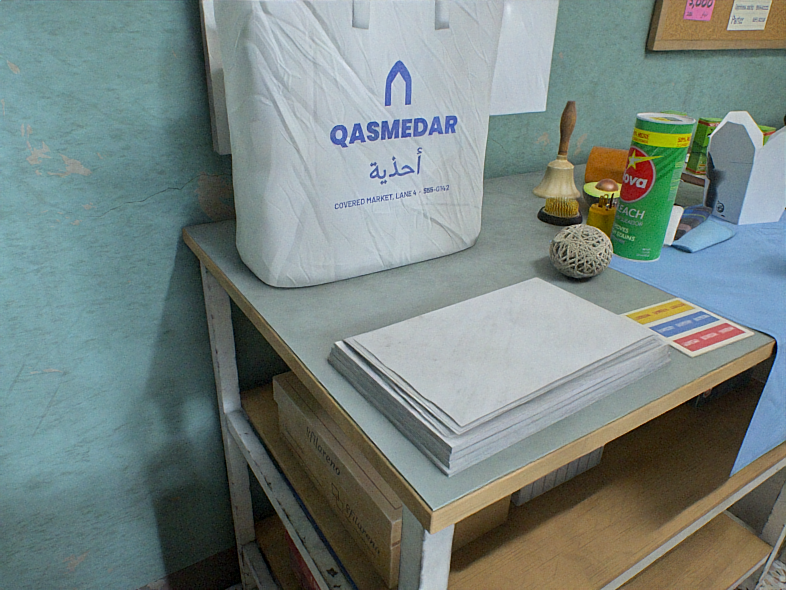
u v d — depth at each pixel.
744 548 1.085
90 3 0.662
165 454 0.961
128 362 0.861
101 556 0.972
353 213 0.641
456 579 0.660
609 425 0.454
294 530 0.731
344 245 0.651
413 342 0.500
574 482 0.802
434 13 0.596
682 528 0.741
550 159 1.182
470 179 0.720
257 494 1.110
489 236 0.820
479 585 0.654
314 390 0.502
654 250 0.741
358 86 0.585
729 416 0.945
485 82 0.673
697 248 0.781
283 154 0.577
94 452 0.889
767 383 0.599
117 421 0.889
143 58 0.713
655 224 0.723
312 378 0.500
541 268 0.723
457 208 0.727
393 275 0.691
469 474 0.398
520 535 0.718
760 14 1.346
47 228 0.731
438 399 0.428
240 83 0.578
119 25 0.686
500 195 1.004
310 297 0.632
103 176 0.742
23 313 0.755
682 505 0.770
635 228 0.731
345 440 0.703
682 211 0.844
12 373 0.777
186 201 0.812
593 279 0.697
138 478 0.951
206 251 0.740
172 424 0.945
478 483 0.391
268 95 0.552
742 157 0.857
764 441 0.674
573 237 0.671
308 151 0.584
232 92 0.598
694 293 0.669
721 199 0.912
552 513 0.751
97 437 0.882
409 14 0.583
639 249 0.739
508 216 0.903
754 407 0.969
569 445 0.432
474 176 0.724
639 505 0.767
